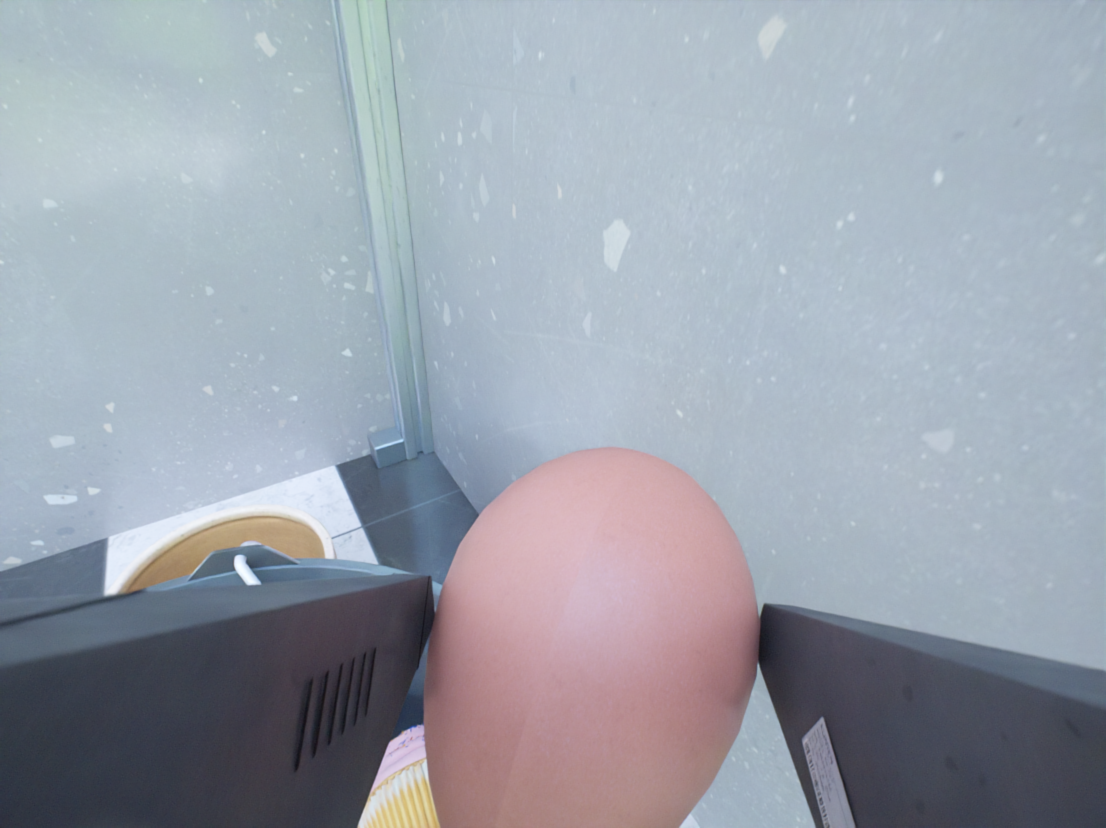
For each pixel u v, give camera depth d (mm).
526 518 85
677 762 71
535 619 74
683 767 72
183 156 449
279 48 447
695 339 247
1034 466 149
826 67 166
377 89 474
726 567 82
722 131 203
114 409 519
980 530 165
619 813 70
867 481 193
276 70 453
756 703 284
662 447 291
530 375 405
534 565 78
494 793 72
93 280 459
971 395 157
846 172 169
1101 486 138
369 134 482
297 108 475
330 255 555
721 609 77
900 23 146
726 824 345
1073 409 138
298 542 466
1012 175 135
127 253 462
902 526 187
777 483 229
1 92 376
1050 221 132
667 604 74
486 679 74
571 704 70
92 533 569
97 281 461
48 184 413
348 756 64
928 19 141
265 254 521
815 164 177
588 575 75
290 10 438
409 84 446
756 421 229
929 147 149
